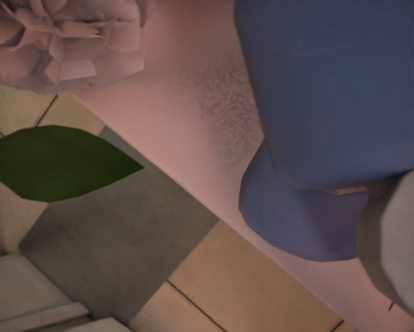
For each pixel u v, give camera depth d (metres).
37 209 2.024
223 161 0.616
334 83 0.054
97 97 0.667
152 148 0.647
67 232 1.977
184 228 1.803
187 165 0.633
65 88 0.442
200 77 0.616
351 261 0.575
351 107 0.053
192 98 0.622
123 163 0.440
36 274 2.029
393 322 0.566
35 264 2.046
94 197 1.919
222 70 0.605
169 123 0.636
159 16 0.626
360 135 0.053
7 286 1.963
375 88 0.052
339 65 0.053
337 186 0.057
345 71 0.053
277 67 0.056
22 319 1.883
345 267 0.578
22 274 2.011
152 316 1.891
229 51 0.600
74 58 0.424
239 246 1.745
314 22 0.054
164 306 1.869
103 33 0.420
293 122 0.056
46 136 0.418
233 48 0.598
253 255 1.731
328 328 1.667
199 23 0.609
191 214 1.789
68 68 0.430
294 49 0.055
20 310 1.920
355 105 0.053
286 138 0.057
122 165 0.441
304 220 0.095
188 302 1.834
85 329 1.876
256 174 0.098
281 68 0.056
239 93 0.601
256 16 0.057
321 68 0.054
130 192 1.864
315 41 0.054
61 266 2.003
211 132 0.618
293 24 0.055
